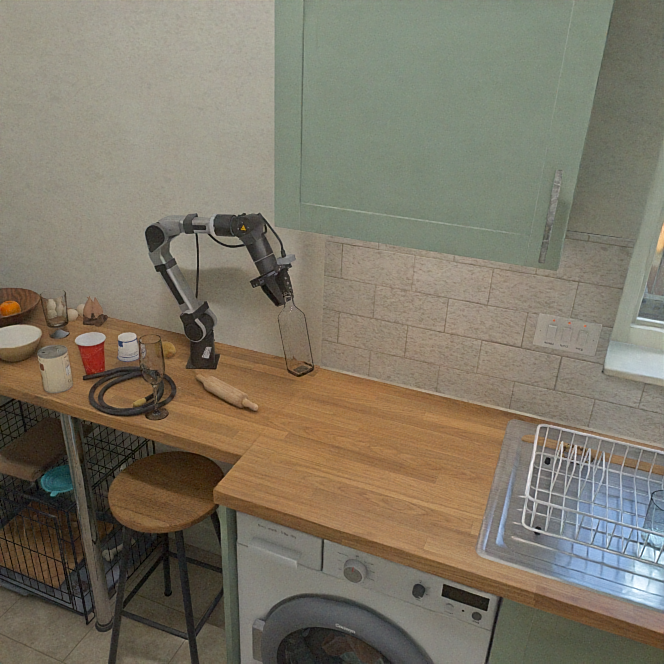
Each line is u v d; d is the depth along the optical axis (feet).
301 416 5.309
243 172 5.608
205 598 7.192
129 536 5.710
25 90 6.148
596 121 4.407
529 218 3.838
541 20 3.403
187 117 5.600
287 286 5.464
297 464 4.727
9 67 6.111
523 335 5.199
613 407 5.155
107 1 5.445
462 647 4.350
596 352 5.027
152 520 5.276
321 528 4.184
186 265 6.258
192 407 5.366
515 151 3.716
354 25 3.775
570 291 4.912
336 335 5.887
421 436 5.117
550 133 3.583
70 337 6.441
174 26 5.305
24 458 6.677
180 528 5.303
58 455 6.766
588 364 5.090
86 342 5.767
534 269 4.950
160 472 5.847
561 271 4.878
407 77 3.779
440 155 3.889
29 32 5.867
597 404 5.196
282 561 4.548
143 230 6.287
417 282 5.367
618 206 4.570
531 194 3.779
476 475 4.694
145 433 5.117
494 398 5.529
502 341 5.290
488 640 4.233
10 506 8.161
